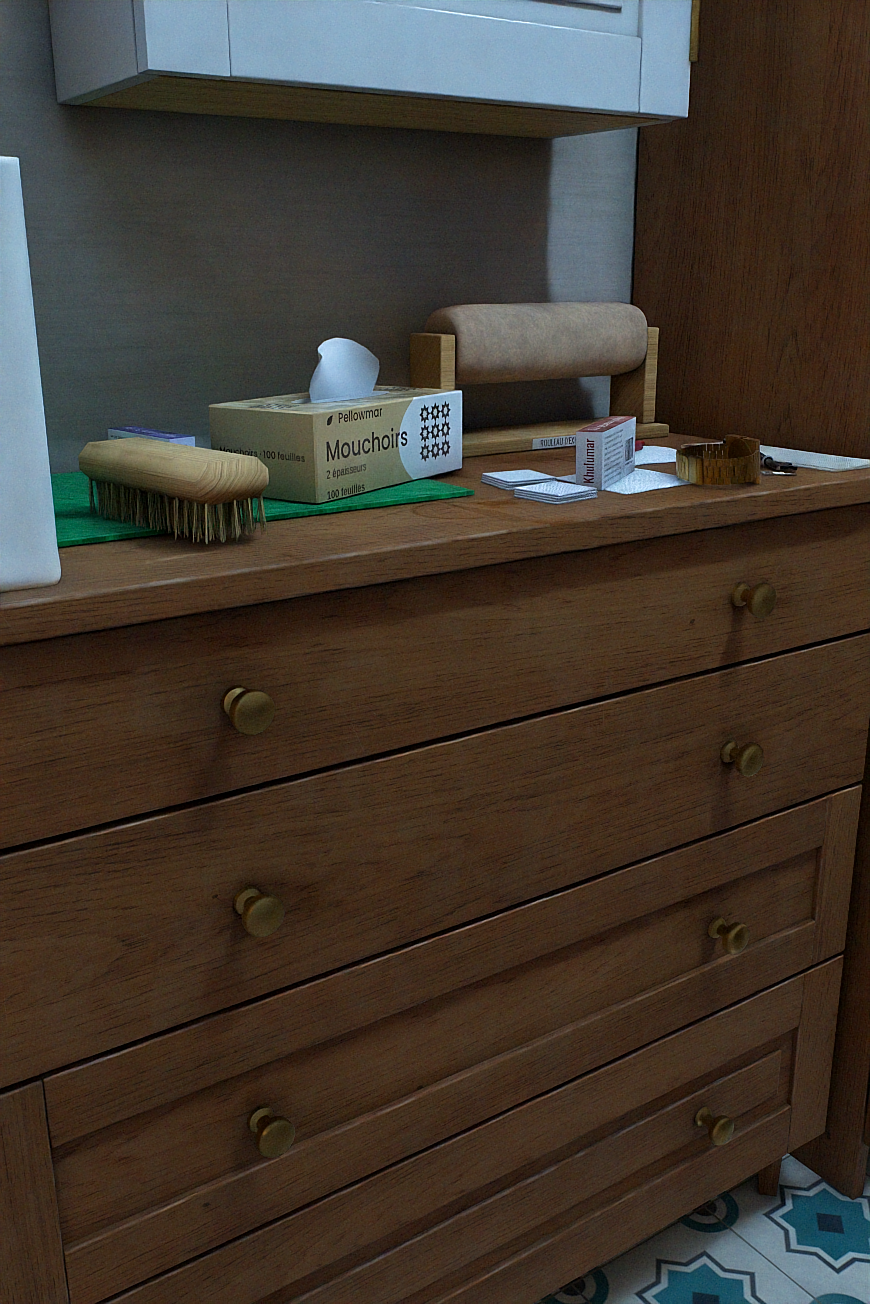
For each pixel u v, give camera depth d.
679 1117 1.211
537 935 1.026
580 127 1.231
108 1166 0.847
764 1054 1.278
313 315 1.233
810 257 1.239
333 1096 0.950
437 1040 0.999
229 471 0.805
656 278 1.421
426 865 0.936
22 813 0.741
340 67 0.959
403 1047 0.980
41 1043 0.786
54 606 0.705
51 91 1.043
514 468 1.157
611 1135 1.161
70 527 0.874
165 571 0.763
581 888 1.043
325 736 0.854
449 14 1.002
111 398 1.137
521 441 1.258
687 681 1.056
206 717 0.796
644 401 1.364
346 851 0.889
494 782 0.956
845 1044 1.381
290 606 0.812
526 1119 1.076
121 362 1.134
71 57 0.996
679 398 1.423
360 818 0.889
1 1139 0.787
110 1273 0.862
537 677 0.954
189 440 0.968
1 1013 0.765
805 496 1.061
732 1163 1.282
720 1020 1.206
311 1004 0.906
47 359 1.095
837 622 1.156
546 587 0.936
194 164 1.127
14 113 1.031
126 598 0.729
